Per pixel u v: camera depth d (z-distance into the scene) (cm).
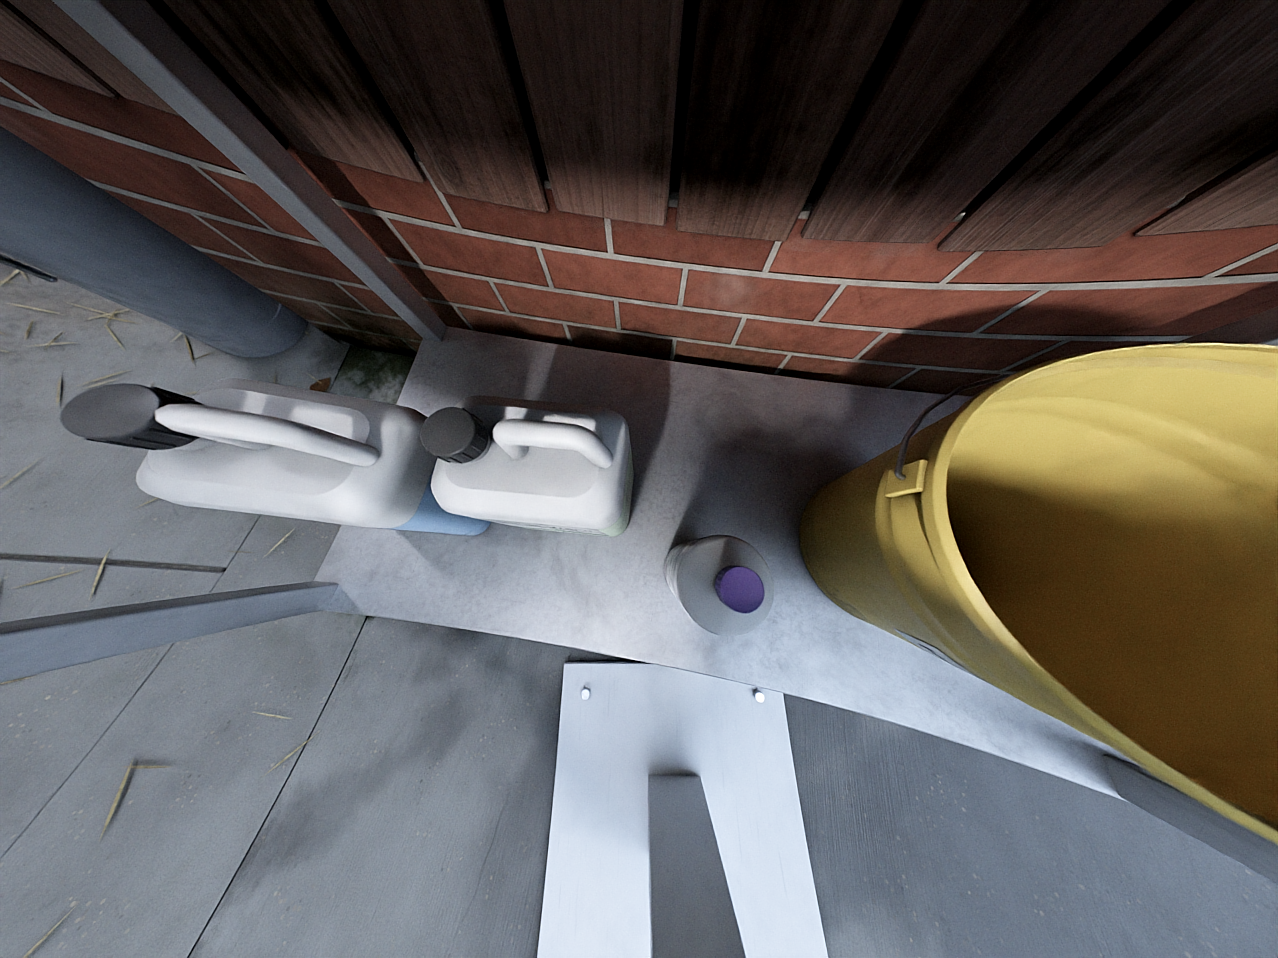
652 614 46.4
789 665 44.7
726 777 59.1
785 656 45.0
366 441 29.2
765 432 53.9
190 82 32.1
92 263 64.4
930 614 27.0
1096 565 37.3
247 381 31.8
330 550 49.5
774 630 45.8
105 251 64.1
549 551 49.0
